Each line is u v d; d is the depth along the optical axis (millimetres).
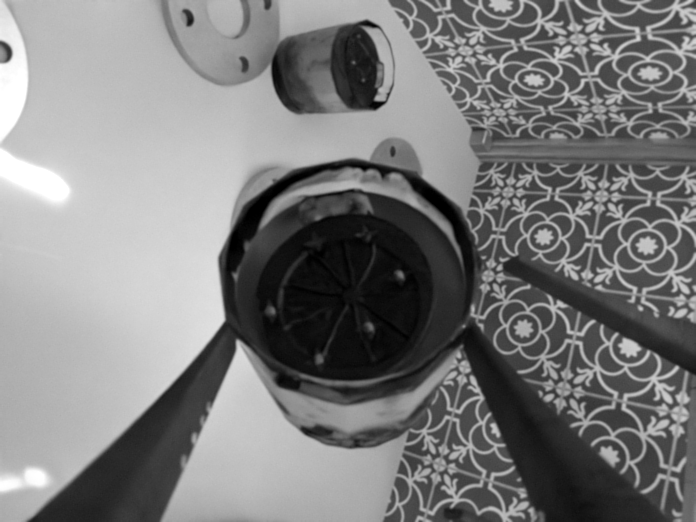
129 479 94
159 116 426
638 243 738
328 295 176
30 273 358
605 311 231
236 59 469
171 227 447
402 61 701
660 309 692
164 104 428
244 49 475
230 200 495
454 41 695
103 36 380
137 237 422
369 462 739
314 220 190
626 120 733
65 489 90
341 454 682
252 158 511
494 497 719
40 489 375
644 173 767
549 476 98
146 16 405
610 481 91
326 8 571
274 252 188
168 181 440
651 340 238
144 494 95
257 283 184
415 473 791
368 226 183
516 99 772
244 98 495
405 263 174
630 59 620
